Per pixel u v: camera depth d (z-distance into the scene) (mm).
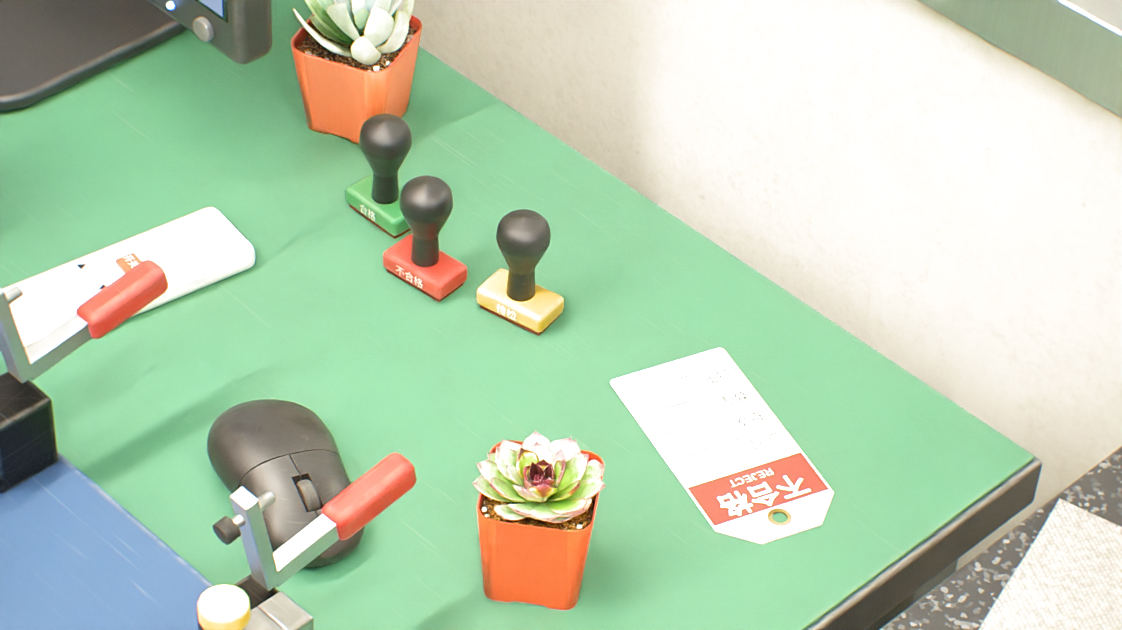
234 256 1531
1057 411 1617
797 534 1414
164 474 1424
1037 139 1524
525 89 1857
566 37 1796
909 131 1597
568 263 1563
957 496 1440
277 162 1618
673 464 1445
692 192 1775
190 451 1437
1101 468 1346
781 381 1498
